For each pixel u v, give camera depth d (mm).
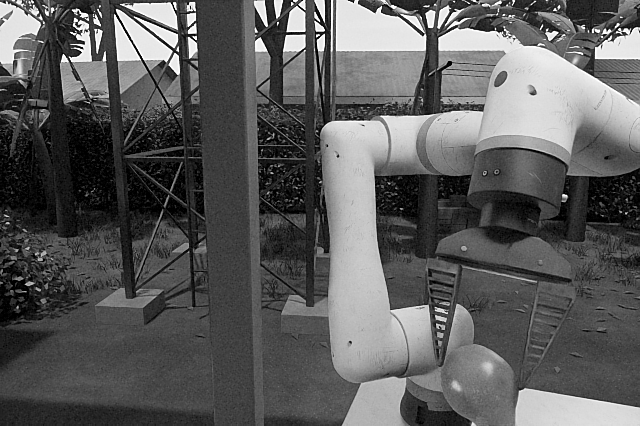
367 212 919
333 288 925
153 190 8168
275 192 8089
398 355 910
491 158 528
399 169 964
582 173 629
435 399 972
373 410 1059
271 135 7954
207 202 610
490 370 493
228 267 625
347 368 903
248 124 593
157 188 8119
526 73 531
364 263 908
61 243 6209
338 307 911
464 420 988
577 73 537
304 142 7927
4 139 8274
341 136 912
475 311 3957
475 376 493
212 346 650
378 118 970
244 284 627
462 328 959
